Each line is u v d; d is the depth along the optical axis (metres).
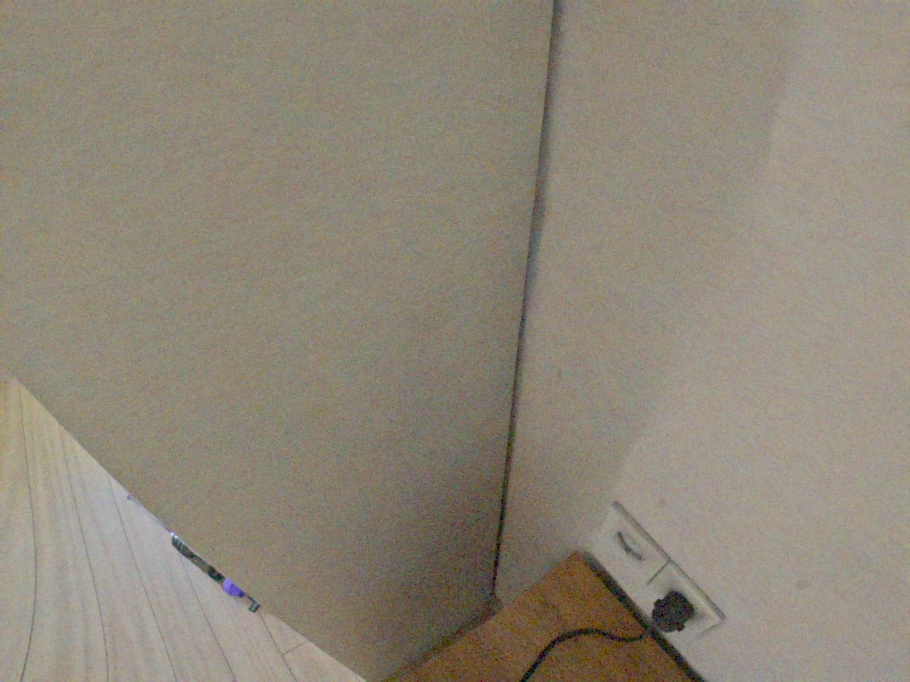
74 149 0.209
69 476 1.645
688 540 0.477
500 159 0.368
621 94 0.321
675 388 0.402
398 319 0.412
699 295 0.341
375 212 0.332
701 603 0.486
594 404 0.511
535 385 0.600
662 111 0.302
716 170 0.290
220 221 0.276
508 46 0.312
